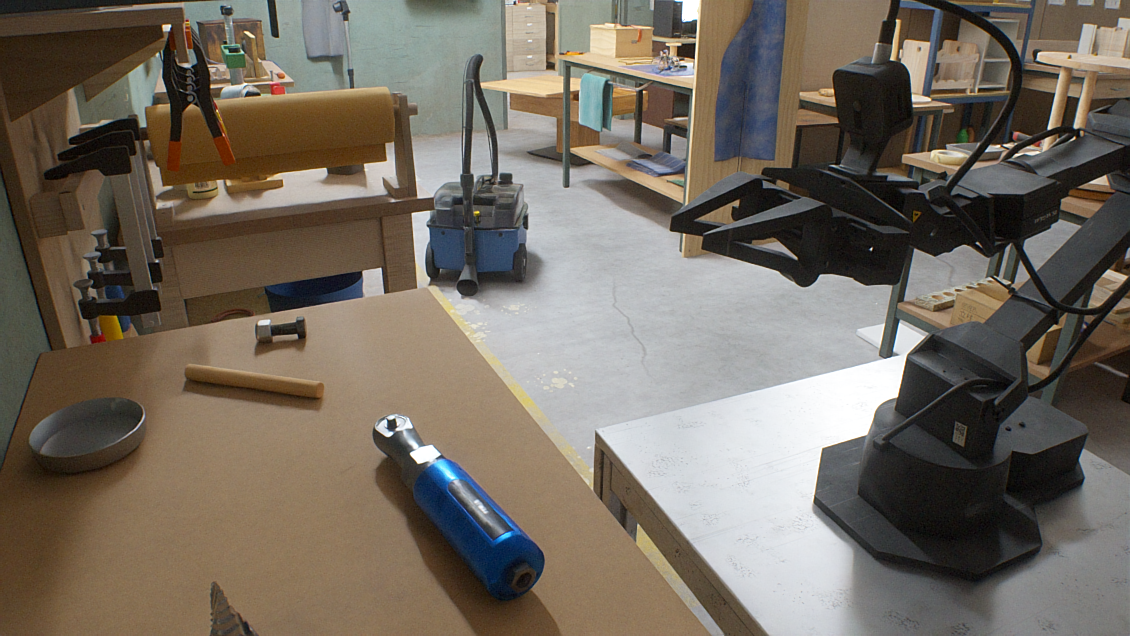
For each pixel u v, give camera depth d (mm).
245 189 1621
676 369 2549
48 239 857
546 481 599
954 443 638
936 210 533
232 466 614
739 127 3376
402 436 597
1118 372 2510
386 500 577
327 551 524
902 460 643
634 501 759
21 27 723
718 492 721
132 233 939
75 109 1180
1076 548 636
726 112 3303
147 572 500
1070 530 658
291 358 788
